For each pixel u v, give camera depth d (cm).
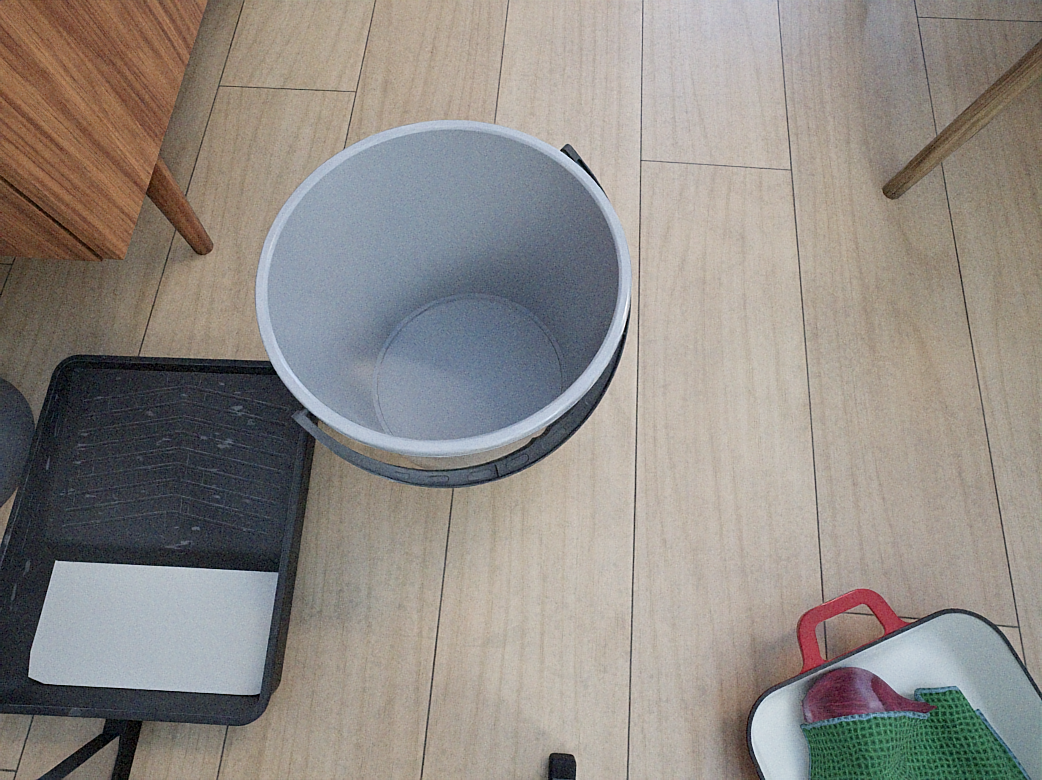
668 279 71.1
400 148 49.4
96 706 52.6
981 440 64.6
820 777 52.1
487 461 52.6
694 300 70.2
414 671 58.6
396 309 66.7
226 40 83.9
